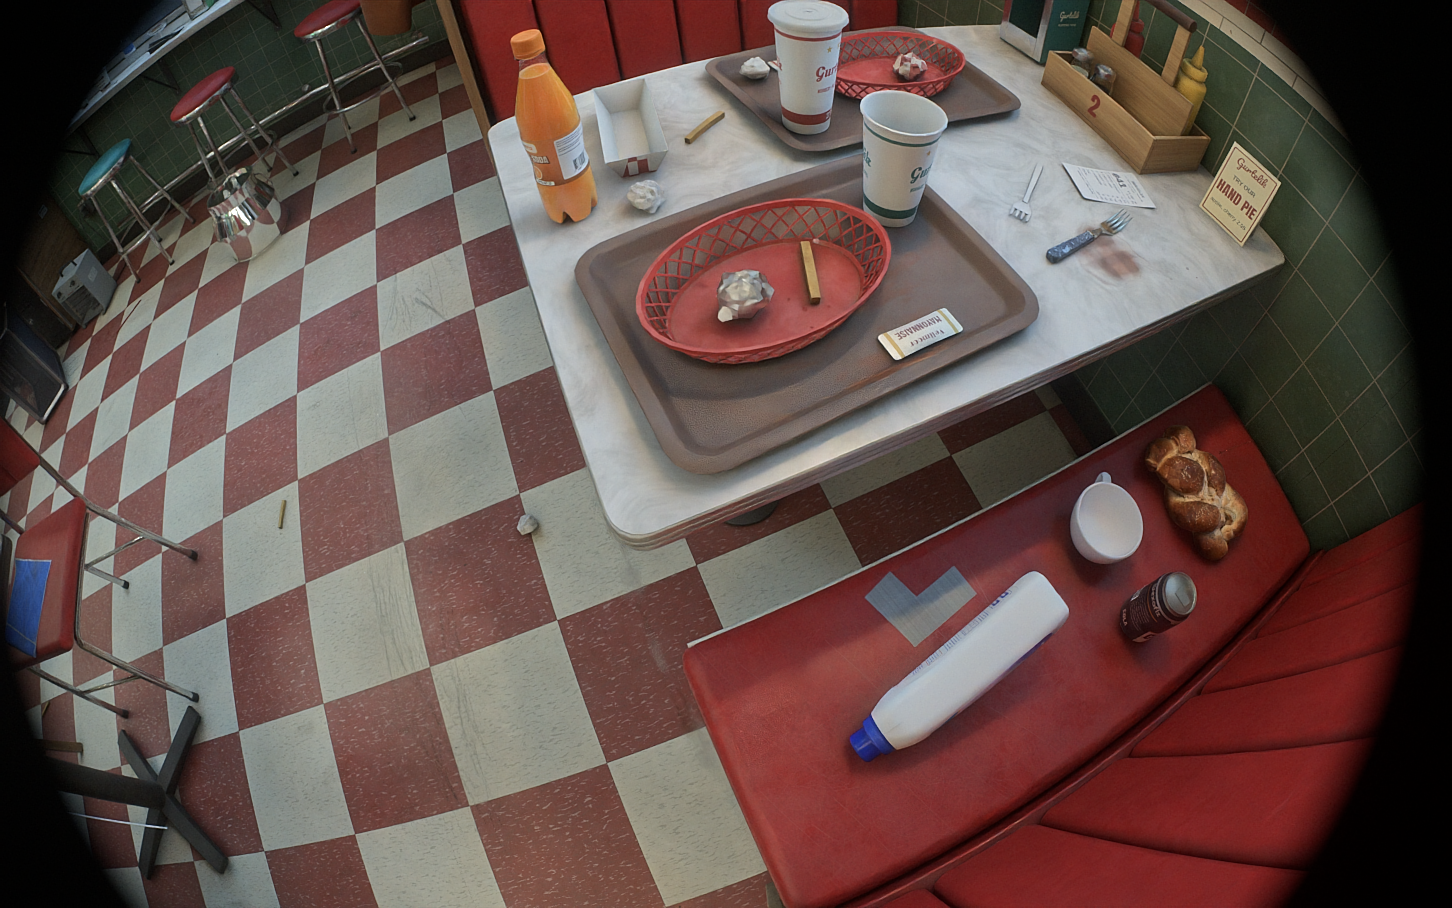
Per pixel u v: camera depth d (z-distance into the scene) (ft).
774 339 1.918
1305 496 2.402
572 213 2.207
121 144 5.265
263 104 7.376
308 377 5.344
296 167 7.391
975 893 1.580
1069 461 4.378
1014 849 1.763
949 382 1.831
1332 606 1.617
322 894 3.237
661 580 4.225
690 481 1.745
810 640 2.474
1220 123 2.124
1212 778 1.280
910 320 1.933
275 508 4.707
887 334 1.893
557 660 4.018
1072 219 2.153
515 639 4.098
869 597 2.531
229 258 6.568
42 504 5.084
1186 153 2.223
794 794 2.201
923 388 1.827
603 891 3.308
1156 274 2.009
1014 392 1.869
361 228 6.329
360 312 5.658
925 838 2.066
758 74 2.608
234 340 5.768
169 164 7.085
